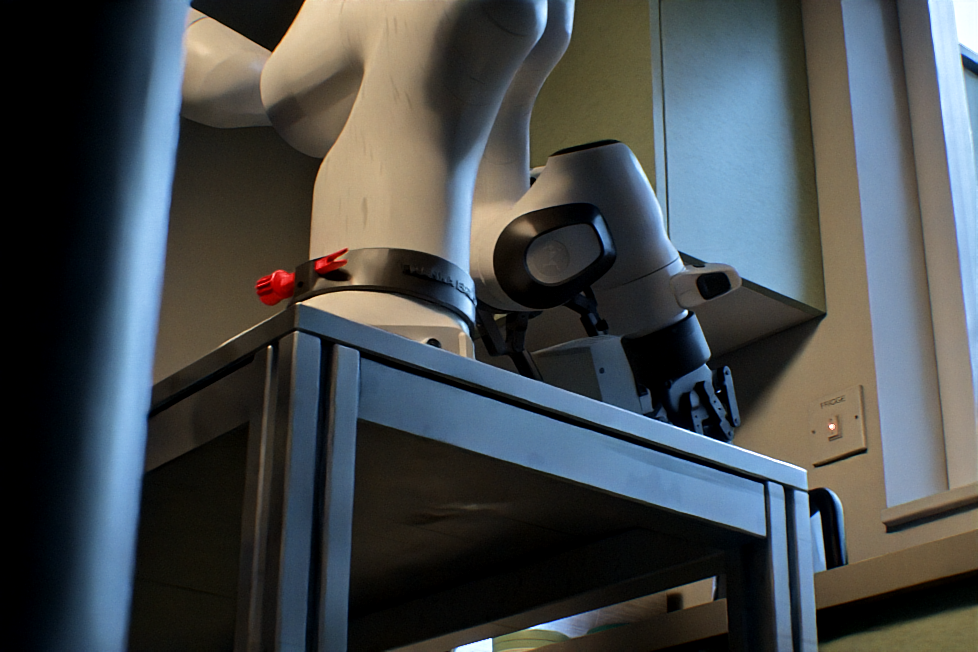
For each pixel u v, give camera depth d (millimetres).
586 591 1153
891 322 2182
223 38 1811
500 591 1225
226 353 897
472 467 919
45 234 183
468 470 923
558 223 1506
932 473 2135
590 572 1155
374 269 1093
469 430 903
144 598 1327
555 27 1512
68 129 189
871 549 2051
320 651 795
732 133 2206
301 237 2677
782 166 2256
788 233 2216
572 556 1174
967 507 1958
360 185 1132
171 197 2536
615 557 1140
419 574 1251
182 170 2565
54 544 172
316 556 819
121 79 197
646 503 975
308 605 807
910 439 2127
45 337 179
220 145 2629
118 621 181
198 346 2483
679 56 2184
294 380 836
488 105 1174
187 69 1795
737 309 2209
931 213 2294
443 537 1166
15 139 186
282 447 825
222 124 1839
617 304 1558
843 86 2308
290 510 809
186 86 1801
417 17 1146
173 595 1317
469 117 1162
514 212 1531
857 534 2075
